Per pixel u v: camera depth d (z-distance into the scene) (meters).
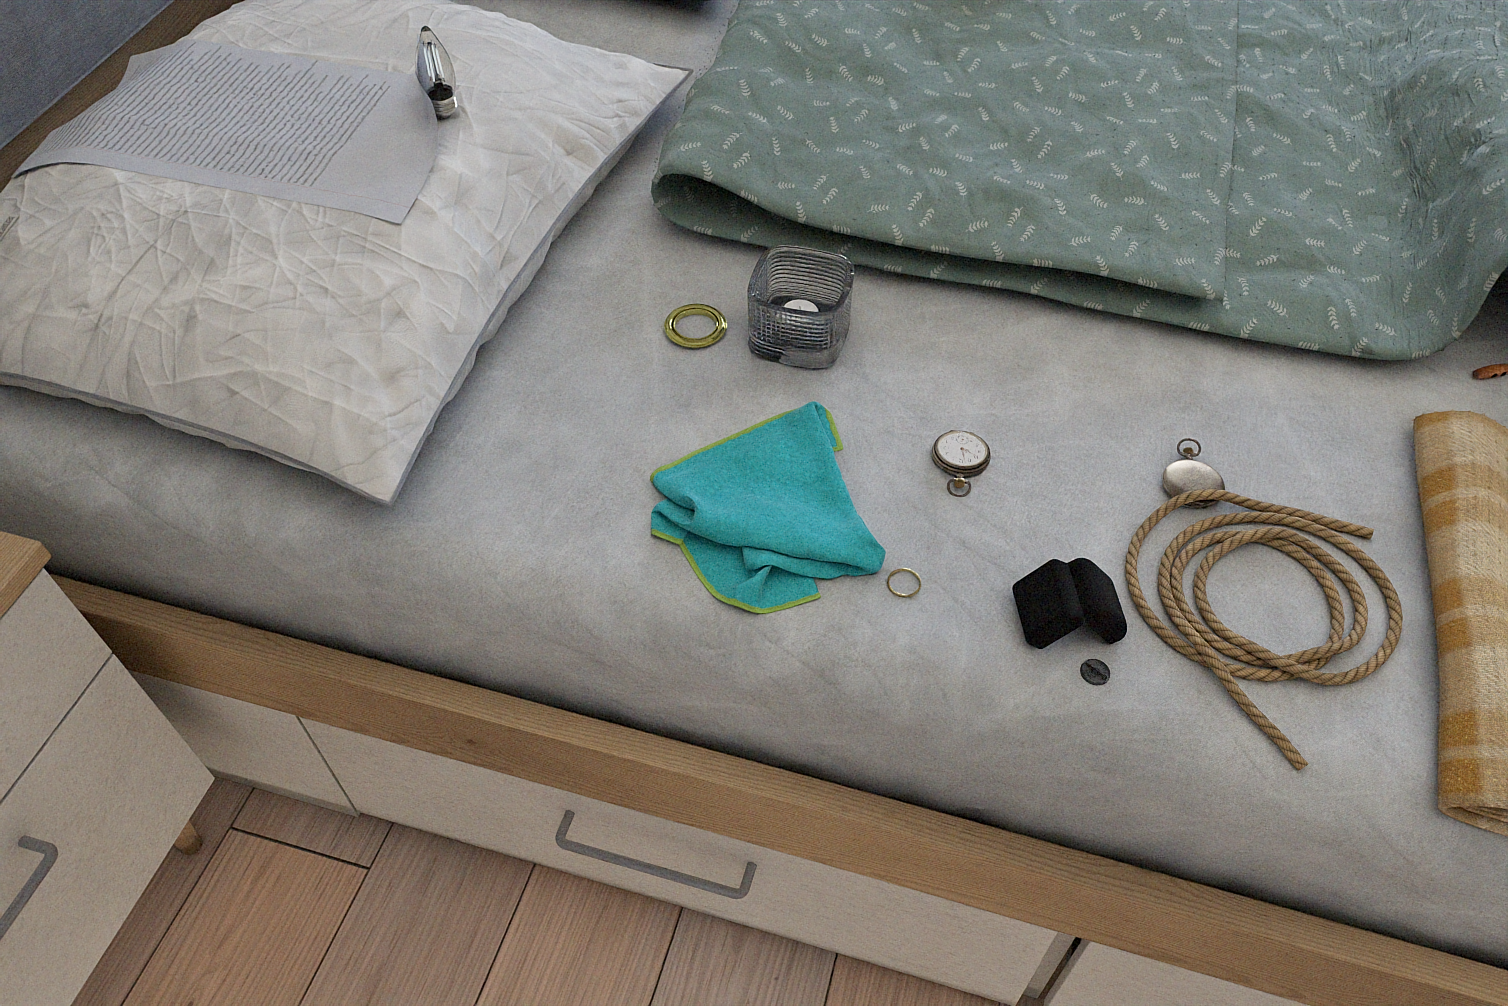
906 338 1.163
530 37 1.280
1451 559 0.950
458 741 1.125
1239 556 0.998
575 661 1.023
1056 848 0.996
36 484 1.070
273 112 1.142
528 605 0.988
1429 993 0.944
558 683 1.066
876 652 0.940
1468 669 0.887
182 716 1.295
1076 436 1.082
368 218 1.050
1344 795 0.873
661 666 0.985
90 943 1.145
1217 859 0.964
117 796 1.132
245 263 1.018
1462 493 0.984
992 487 1.043
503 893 1.338
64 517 1.091
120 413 1.092
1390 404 1.107
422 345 1.029
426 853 1.367
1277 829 0.904
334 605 1.074
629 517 1.021
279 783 1.379
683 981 1.280
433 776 1.221
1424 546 1.007
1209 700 0.911
